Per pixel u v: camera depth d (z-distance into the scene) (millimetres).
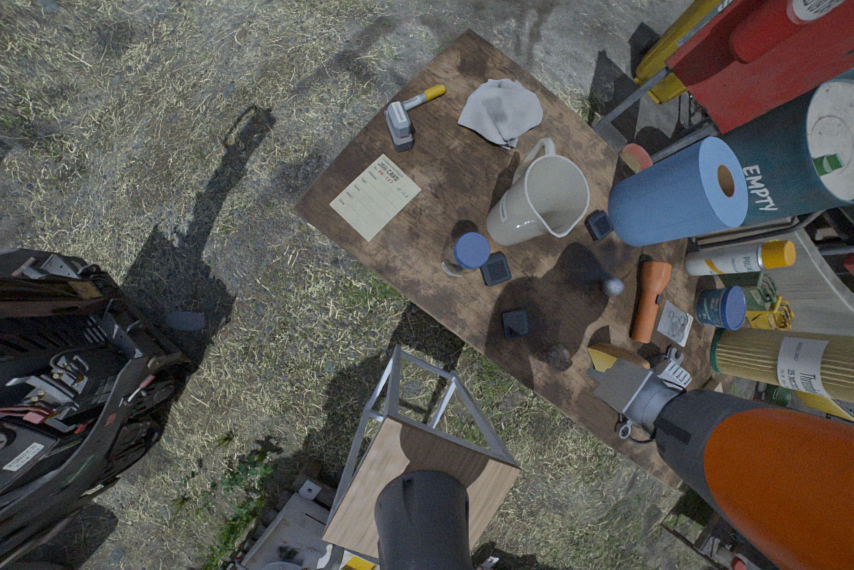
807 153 580
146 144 1063
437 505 418
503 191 444
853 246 931
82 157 992
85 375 502
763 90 635
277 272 1175
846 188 638
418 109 424
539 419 1356
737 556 1276
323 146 1212
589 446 1403
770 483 100
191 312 1103
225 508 1100
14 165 946
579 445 1394
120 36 1023
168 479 1051
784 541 93
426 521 384
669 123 1542
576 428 1391
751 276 1172
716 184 292
